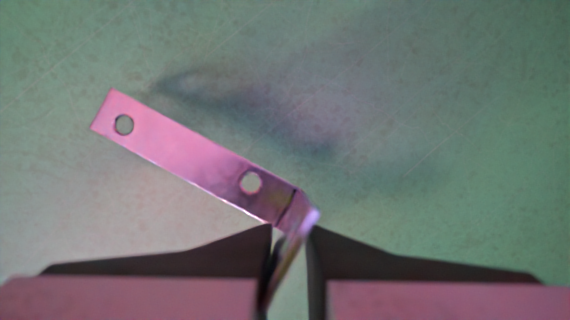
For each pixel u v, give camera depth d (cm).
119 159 19.8
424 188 21.0
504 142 20.9
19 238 20.0
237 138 20.0
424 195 21.1
